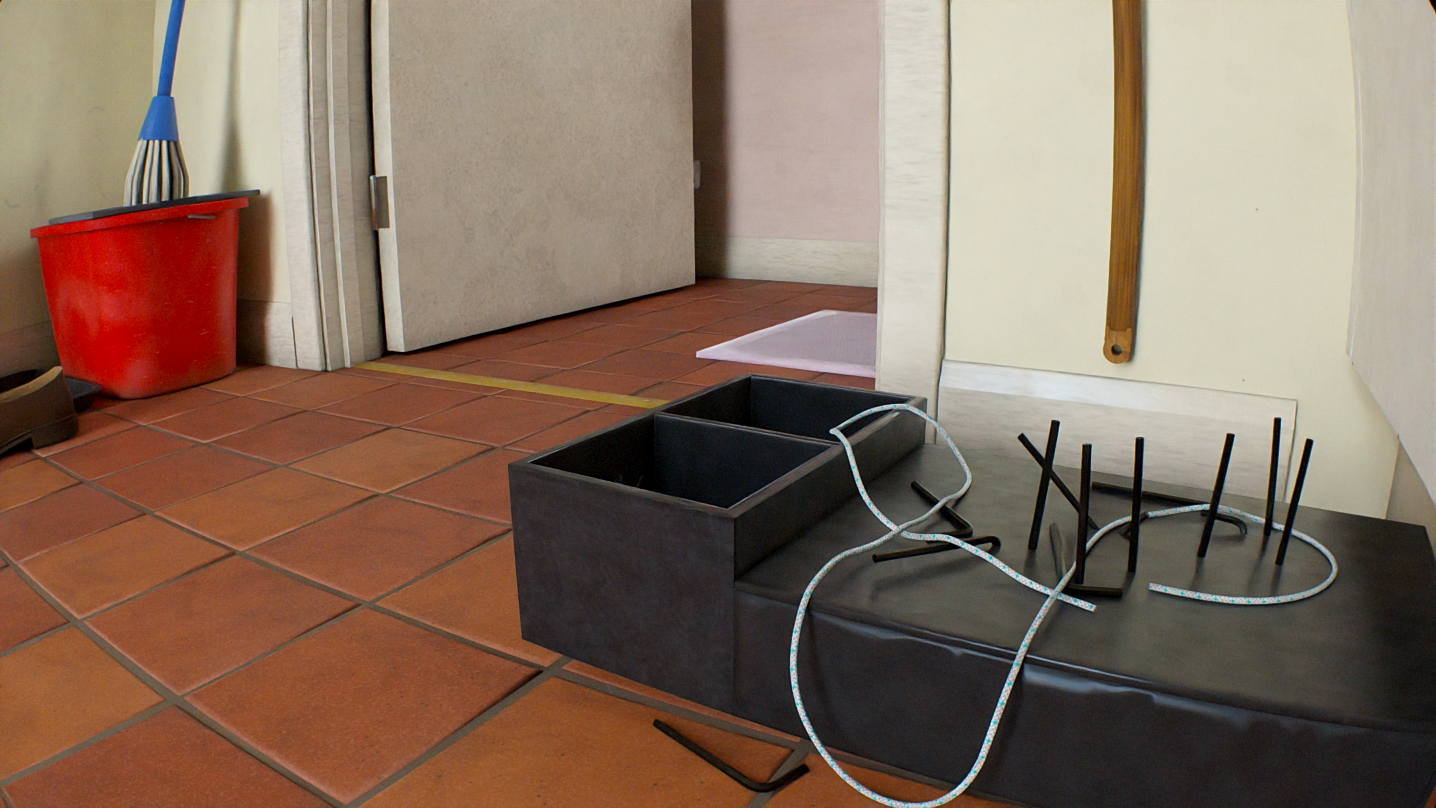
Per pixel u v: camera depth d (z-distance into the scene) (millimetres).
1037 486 555
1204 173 691
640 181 1784
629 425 580
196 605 579
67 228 1063
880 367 865
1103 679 350
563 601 506
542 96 1518
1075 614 396
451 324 1423
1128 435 762
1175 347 738
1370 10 473
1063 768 368
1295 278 671
